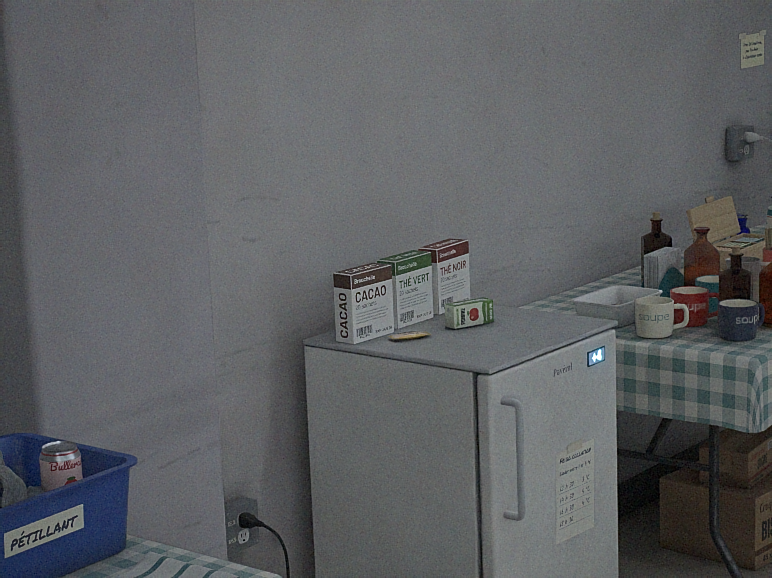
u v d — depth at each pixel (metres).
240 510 3.820
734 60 5.429
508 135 4.535
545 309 4.500
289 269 3.931
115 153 3.199
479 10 4.385
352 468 3.845
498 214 4.536
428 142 4.278
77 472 2.874
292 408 3.986
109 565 2.841
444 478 3.689
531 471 3.716
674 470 5.388
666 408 4.103
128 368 3.277
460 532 3.689
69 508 2.780
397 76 4.160
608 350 3.909
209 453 3.469
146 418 3.326
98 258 3.193
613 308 4.248
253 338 3.862
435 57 4.265
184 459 3.417
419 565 3.777
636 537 4.997
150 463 3.346
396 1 4.129
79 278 3.162
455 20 4.313
